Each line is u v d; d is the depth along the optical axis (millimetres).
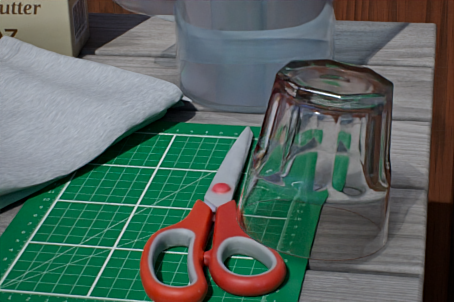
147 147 757
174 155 745
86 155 723
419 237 645
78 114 756
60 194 701
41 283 610
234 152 729
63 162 714
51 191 705
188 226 638
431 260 1299
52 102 776
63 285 608
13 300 596
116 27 976
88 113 753
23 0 885
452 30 1175
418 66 883
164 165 732
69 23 889
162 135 773
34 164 709
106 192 701
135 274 615
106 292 600
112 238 651
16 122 764
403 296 592
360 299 591
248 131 761
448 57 1189
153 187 705
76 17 908
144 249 617
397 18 1180
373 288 600
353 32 946
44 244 647
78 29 915
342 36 939
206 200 674
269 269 596
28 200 695
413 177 711
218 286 599
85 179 718
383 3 1176
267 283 589
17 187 684
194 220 645
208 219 648
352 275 612
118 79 801
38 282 611
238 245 626
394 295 593
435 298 1320
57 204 689
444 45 1184
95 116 748
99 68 820
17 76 819
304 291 599
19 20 892
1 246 647
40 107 777
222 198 673
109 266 624
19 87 806
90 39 951
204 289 584
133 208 682
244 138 750
